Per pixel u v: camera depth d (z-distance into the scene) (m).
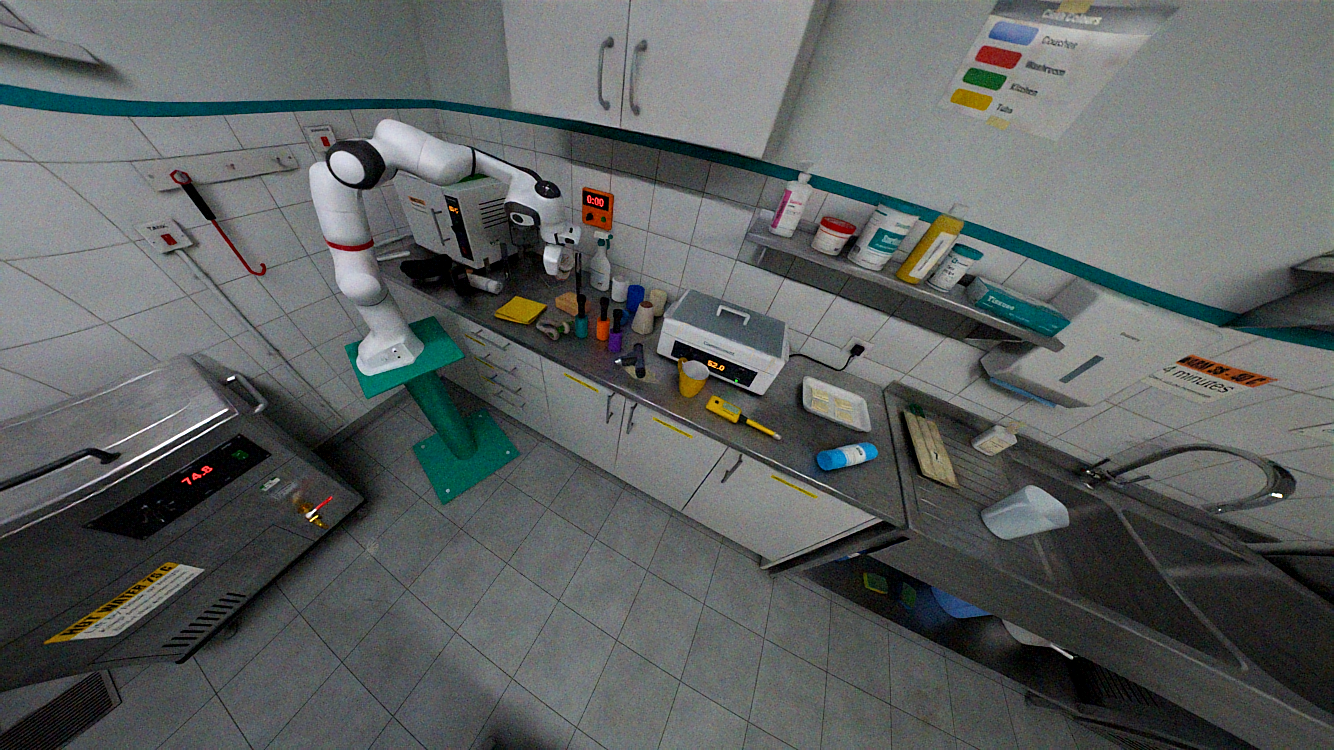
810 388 1.060
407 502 1.392
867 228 0.742
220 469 0.733
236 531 0.819
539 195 0.766
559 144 1.143
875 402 1.058
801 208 0.795
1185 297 0.597
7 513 0.473
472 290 1.229
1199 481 0.775
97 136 0.607
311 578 1.108
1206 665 0.546
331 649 0.968
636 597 1.254
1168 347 0.583
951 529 0.743
